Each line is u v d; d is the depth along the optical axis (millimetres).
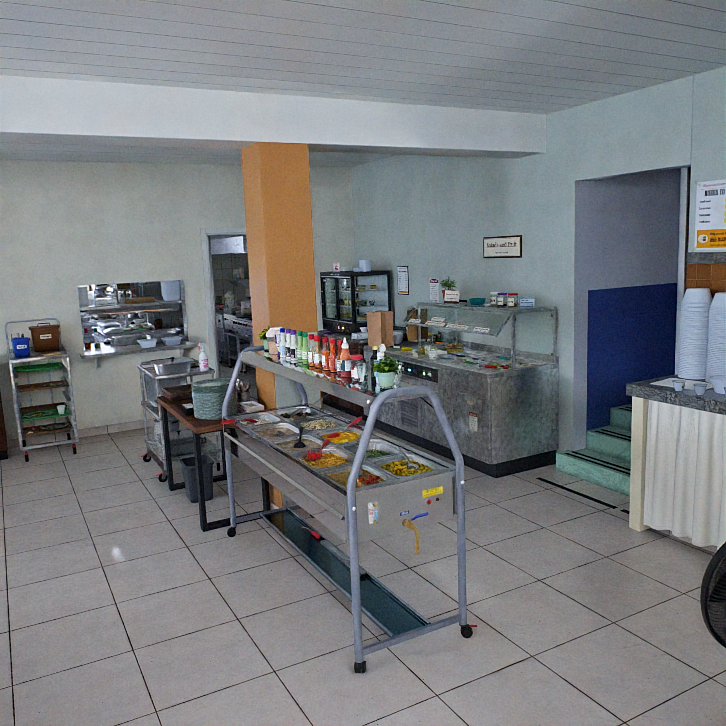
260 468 3835
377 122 4729
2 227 6678
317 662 3109
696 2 2952
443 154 5334
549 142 5434
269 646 3251
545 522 4559
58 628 3484
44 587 3932
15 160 6655
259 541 4447
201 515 4622
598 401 5667
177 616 3557
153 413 5741
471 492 5171
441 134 4988
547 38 3396
